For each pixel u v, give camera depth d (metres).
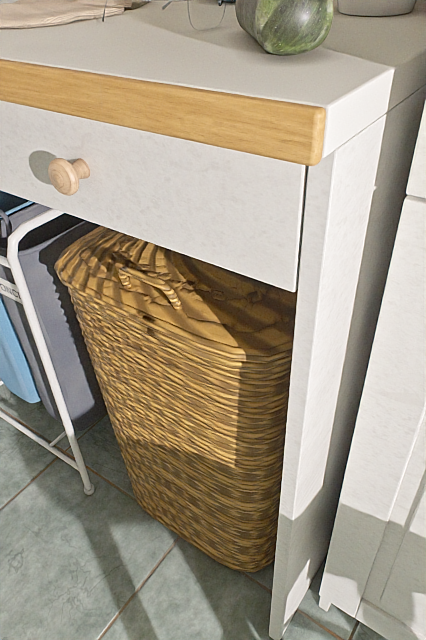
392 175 0.426
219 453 0.670
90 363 0.925
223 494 0.739
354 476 0.574
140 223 0.455
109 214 0.474
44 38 0.481
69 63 0.390
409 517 0.567
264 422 0.608
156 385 0.665
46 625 0.838
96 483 1.047
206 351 0.539
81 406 0.954
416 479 0.528
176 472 0.783
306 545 0.706
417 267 0.392
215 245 0.414
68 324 0.846
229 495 0.735
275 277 0.394
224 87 0.318
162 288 0.552
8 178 0.542
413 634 0.682
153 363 0.638
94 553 0.931
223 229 0.399
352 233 0.391
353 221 0.383
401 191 0.469
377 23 0.477
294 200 0.347
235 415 0.605
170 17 0.555
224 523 0.800
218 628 0.825
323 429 0.543
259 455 0.653
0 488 1.046
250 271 0.407
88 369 0.926
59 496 1.026
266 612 0.841
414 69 0.378
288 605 0.757
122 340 0.652
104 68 0.372
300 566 0.725
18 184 0.537
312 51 0.391
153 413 0.721
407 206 0.370
